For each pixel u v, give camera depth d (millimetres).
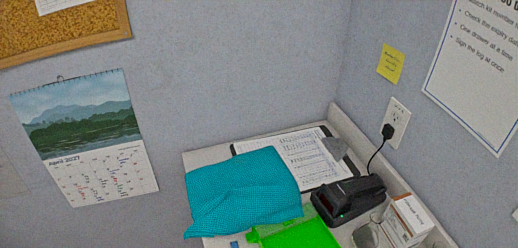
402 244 557
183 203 998
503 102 392
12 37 481
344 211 641
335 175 766
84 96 635
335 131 914
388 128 676
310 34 753
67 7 499
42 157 684
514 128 378
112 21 555
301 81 841
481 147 452
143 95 696
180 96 736
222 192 691
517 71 355
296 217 616
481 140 448
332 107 908
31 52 515
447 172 543
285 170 777
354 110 839
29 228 821
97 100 654
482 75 424
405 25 575
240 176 764
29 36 498
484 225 458
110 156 766
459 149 504
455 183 525
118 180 827
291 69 803
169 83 702
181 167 888
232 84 768
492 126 422
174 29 624
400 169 690
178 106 752
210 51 689
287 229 629
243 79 770
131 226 984
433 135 567
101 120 690
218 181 750
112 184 828
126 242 1034
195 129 817
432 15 499
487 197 448
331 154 827
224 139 878
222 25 658
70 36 537
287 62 784
